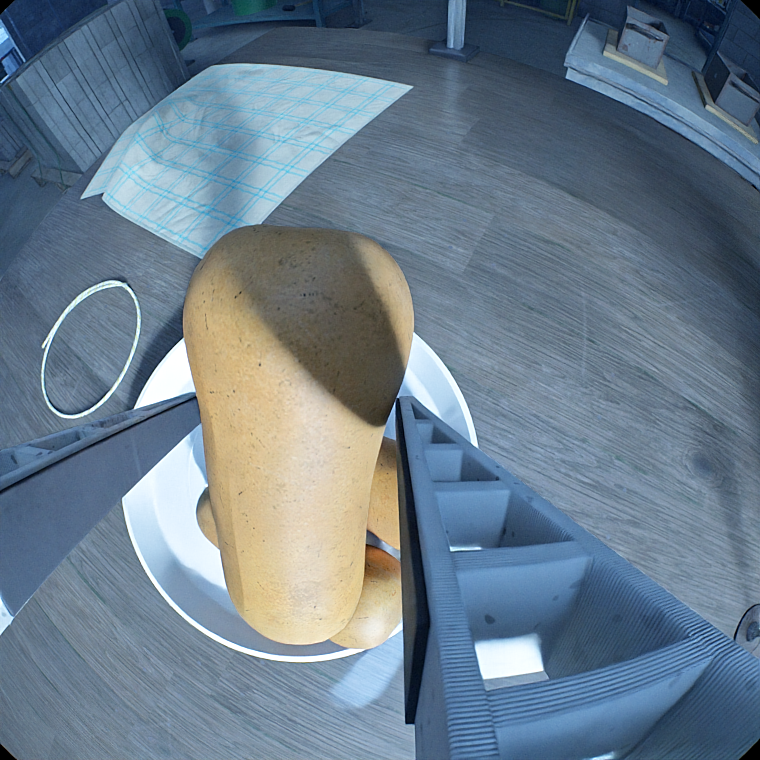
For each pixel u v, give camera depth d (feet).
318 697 0.622
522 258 0.940
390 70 1.328
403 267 0.947
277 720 0.601
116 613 0.689
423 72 1.310
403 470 0.174
